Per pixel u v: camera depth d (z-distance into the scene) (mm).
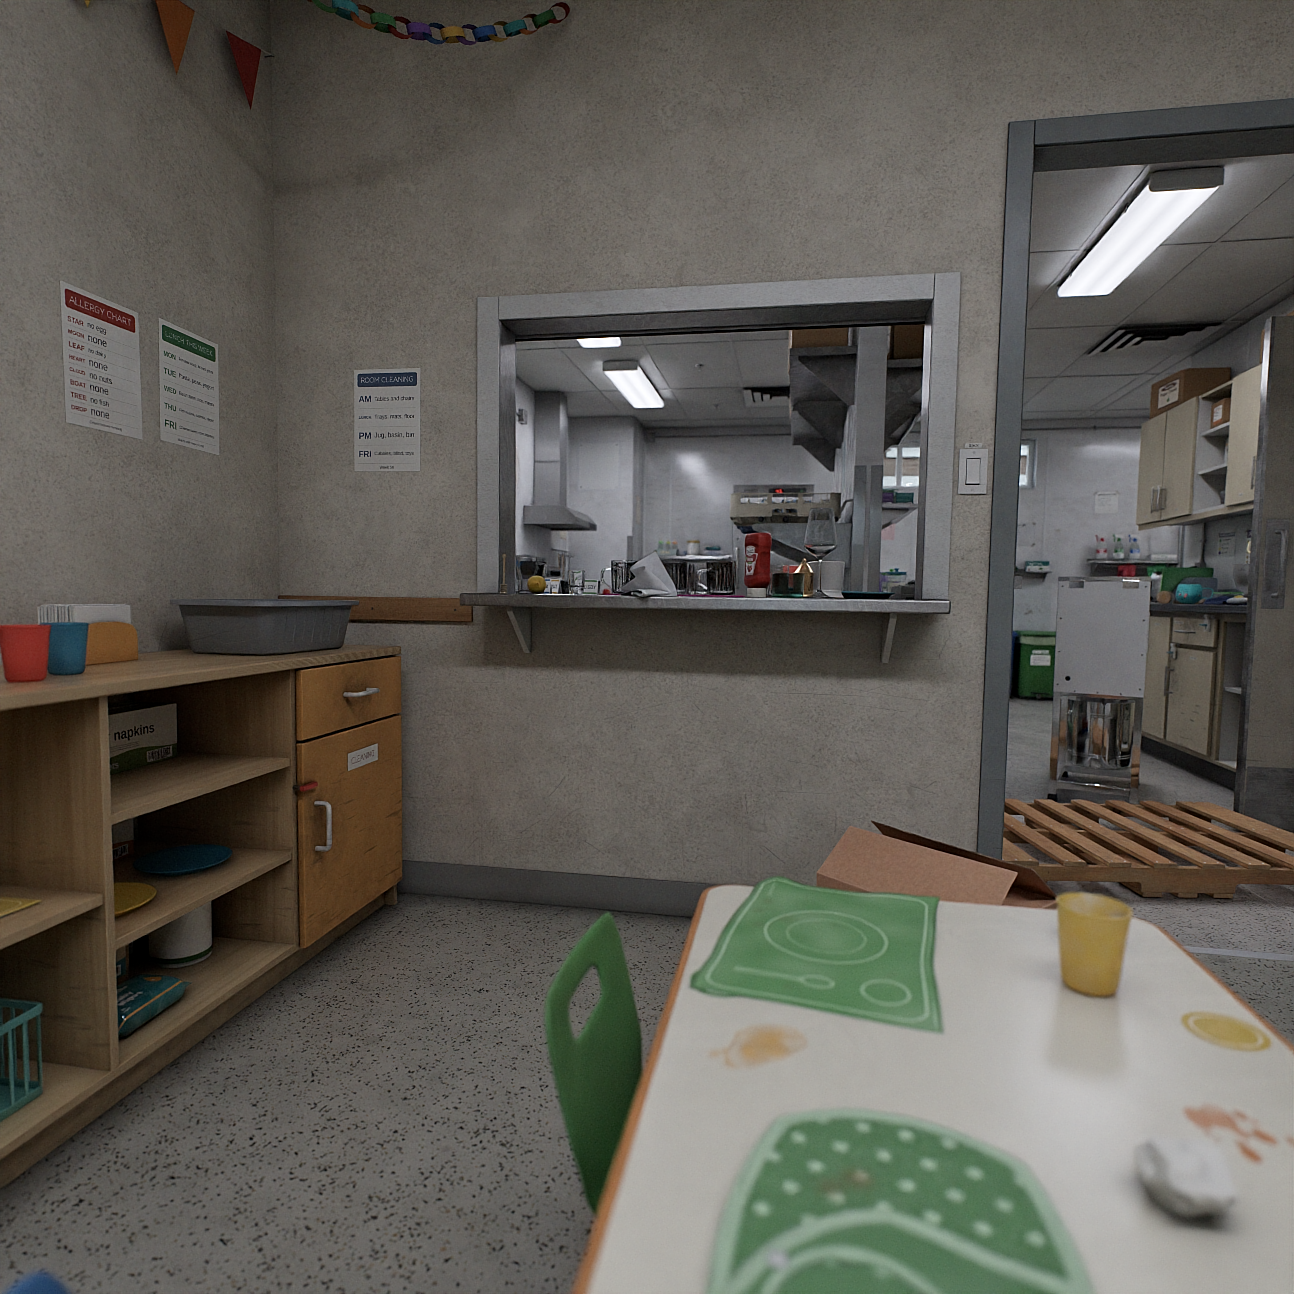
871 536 3591
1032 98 2040
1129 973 915
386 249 2370
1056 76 2028
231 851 1833
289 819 1887
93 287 1819
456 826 2450
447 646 2417
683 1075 708
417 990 1877
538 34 2250
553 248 2282
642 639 2310
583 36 2229
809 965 919
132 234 1920
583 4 2223
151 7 1957
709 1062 728
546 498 7034
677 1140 623
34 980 1412
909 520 8083
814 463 8211
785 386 7147
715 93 2176
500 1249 1140
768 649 2248
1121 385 6540
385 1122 1409
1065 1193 573
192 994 1666
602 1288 489
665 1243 524
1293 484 3162
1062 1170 597
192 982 1717
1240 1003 853
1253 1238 535
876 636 2194
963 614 2150
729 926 1022
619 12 2207
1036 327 5186
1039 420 7810
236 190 2266
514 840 2419
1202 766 4339
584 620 2337
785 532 3720
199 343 2141
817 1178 580
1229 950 2156
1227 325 5101
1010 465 2095
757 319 2272
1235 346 5150
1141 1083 706
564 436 7104
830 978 889
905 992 858
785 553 4731
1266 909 2453
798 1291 484
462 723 2424
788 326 2312
